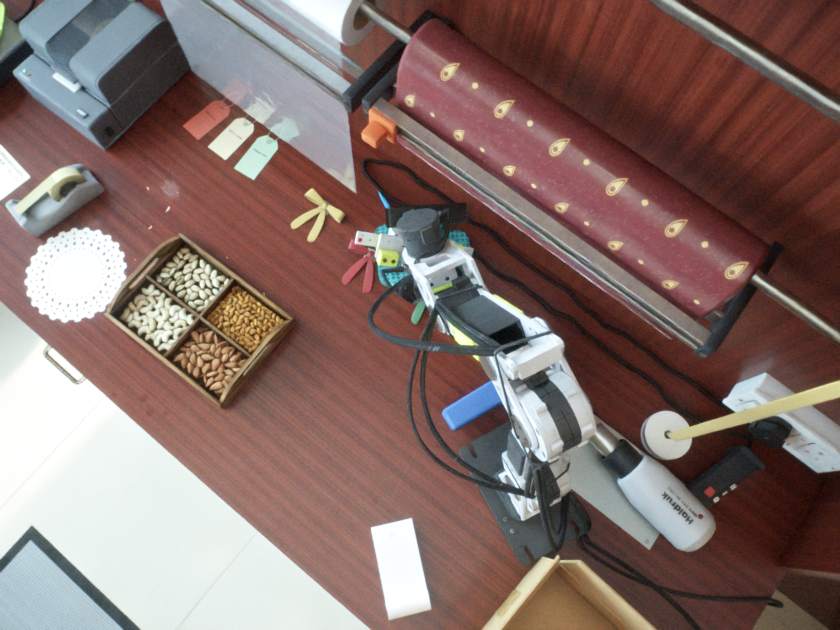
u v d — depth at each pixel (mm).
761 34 563
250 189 1224
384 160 1251
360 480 1076
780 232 734
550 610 1023
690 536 996
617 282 732
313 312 1158
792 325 850
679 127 712
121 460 1921
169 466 1921
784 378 960
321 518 1057
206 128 1258
